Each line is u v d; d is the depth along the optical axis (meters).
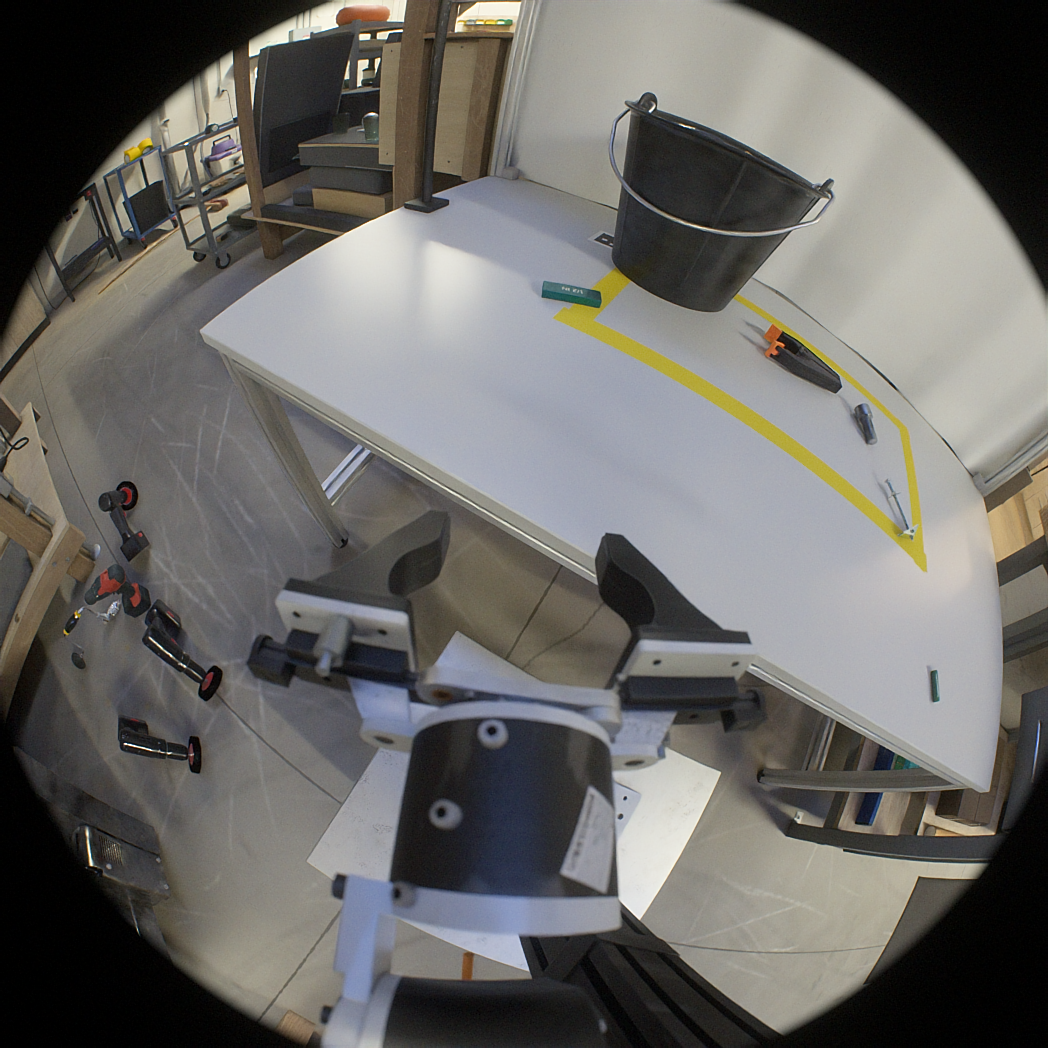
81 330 1.205
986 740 0.299
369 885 0.059
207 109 1.287
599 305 0.468
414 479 1.142
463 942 0.336
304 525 1.026
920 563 0.405
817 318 0.636
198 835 0.593
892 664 0.328
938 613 0.376
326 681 0.114
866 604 0.355
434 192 1.103
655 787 0.473
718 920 0.704
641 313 0.487
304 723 0.815
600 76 0.416
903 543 0.412
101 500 0.709
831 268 0.537
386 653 0.114
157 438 1.040
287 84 0.723
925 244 0.354
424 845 0.065
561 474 0.352
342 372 0.364
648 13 0.252
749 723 0.117
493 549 1.094
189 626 0.836
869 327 0.572
